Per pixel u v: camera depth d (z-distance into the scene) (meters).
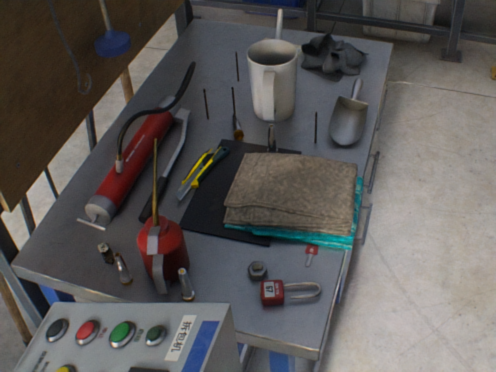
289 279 0.964
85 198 1.115
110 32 1.083
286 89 1.228
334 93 1.362
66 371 0.682
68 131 1.080
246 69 1.447
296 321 0.900
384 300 1.879
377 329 1.795
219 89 1.384
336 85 1.387
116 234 1.044
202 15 3.395
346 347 1.749
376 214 2.173
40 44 0.945
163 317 0.698
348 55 1.426
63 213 1.085
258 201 1.054
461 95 2.739
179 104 1.280
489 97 2.724
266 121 1.287
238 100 1.349
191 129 1.272
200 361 0.612
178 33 1.665
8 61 0.869
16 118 0.915
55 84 1.011
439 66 2.933
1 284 1.343
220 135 1.254
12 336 1.772
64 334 0.757
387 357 1.716
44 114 0.993
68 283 0.959
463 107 2.666
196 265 0.989
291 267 0.983
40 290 1.105
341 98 1.294
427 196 2.237
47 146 1.018
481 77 2.855
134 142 1.158
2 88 0.866
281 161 1.130
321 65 1.428
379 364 1.698
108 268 0.984
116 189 1.065
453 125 2.566
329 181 1.095
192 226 1.052
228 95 1.365
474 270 1.955
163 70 1.455
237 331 0.889
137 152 1.140
